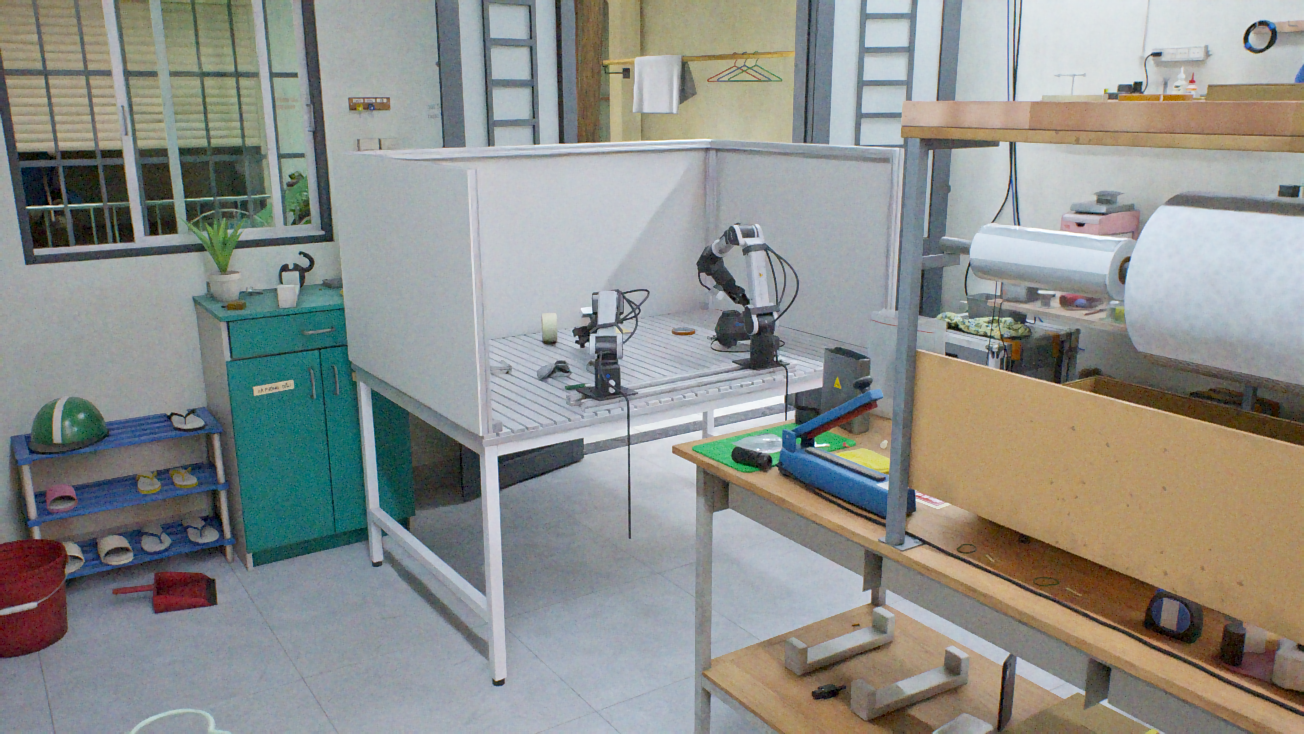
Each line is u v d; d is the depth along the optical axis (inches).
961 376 68.10
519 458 173.87
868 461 90.59
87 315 140.33
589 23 415.89
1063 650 67.88
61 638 126.37
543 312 152.93
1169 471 57.10
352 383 144.83
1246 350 51.98
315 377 141.83
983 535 76.24
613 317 119.51
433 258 109.89
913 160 67.53
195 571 143.68
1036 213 194.71
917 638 106.12
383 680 116.69
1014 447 65.42
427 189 108.46
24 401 138.48
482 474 109.45
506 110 160.99
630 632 126.70
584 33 417.72
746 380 126.46
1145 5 171.65
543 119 166.84
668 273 164.16
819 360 136.43
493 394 121.73
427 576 141.68
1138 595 67.17
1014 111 60.74
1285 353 50.37
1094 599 66.64
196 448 151.62
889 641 105.25
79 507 136.15
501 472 171.39
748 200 158.57
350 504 148.46
